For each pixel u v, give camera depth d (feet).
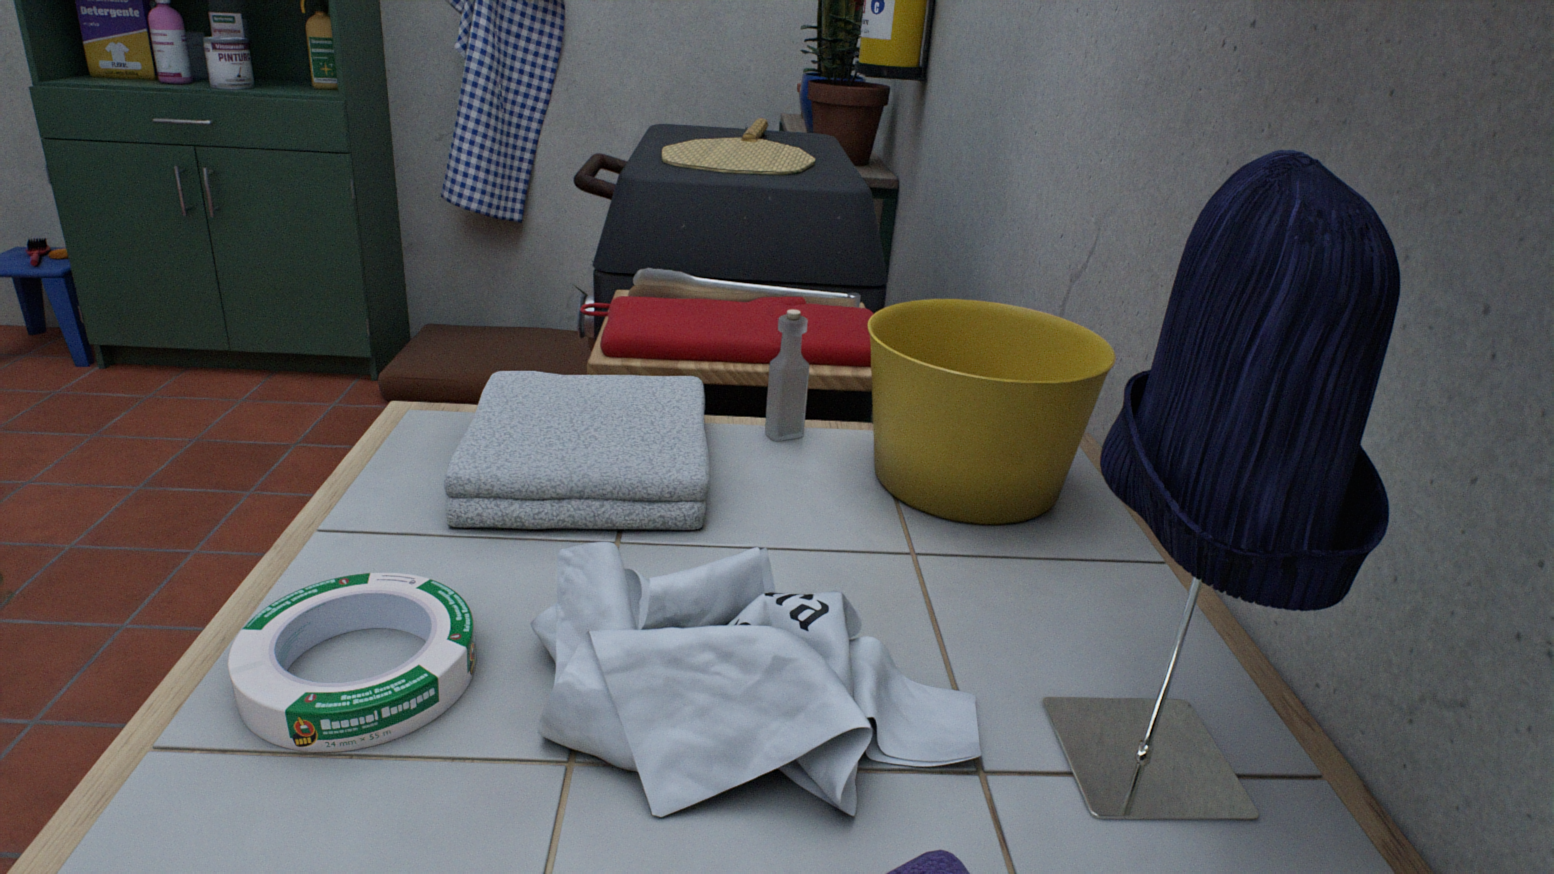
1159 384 1.310
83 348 8.838
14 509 6.576
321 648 1.694
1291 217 1.102
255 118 7.931
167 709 1.538
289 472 7.325
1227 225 1.184
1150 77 2.544
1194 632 1.915
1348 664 1.649
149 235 8.310
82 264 8.395
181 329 8.683
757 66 8.954
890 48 5.307
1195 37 2.301
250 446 7.670
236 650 1.553
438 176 9.278
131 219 8.245
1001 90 3.954
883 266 3.827
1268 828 1.454
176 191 8.159
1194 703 1.714
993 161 4.031
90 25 8.082
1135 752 1.580
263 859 1.286
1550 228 1.272
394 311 9.418
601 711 1.463
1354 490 1.241
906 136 6.037
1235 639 1.913
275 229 8.330
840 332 3.180
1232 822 1.461
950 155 4.818
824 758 1.407
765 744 1.418
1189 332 1.232
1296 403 1.092
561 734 1.478
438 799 1.403
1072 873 1.357
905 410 2.191
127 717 4.866
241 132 7.974
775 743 1.412
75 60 8.234
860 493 2.362
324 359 9.077
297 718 1.440
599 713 1.462
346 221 8.324
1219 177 2.164
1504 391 1.340
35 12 7.707
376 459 2.355
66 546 6.216
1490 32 1.387
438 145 9.154
